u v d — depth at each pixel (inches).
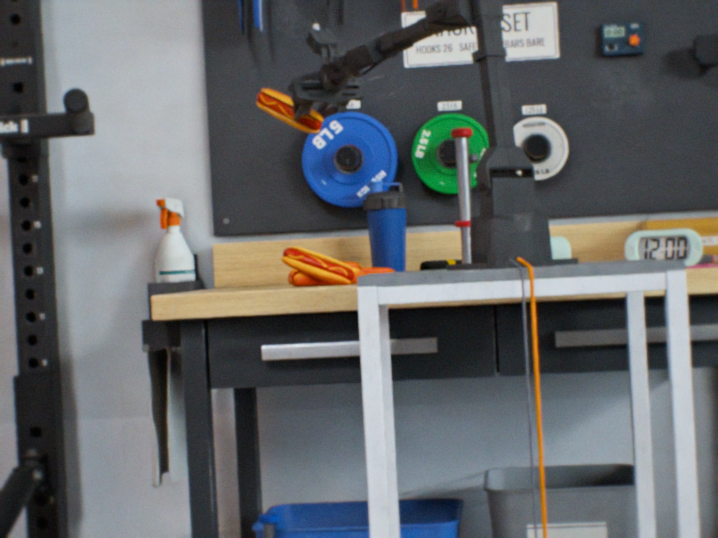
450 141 124.62
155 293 127.93
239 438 127.70
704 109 126.81
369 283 83.42
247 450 127.64
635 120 127.38
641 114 127.33
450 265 90.50
